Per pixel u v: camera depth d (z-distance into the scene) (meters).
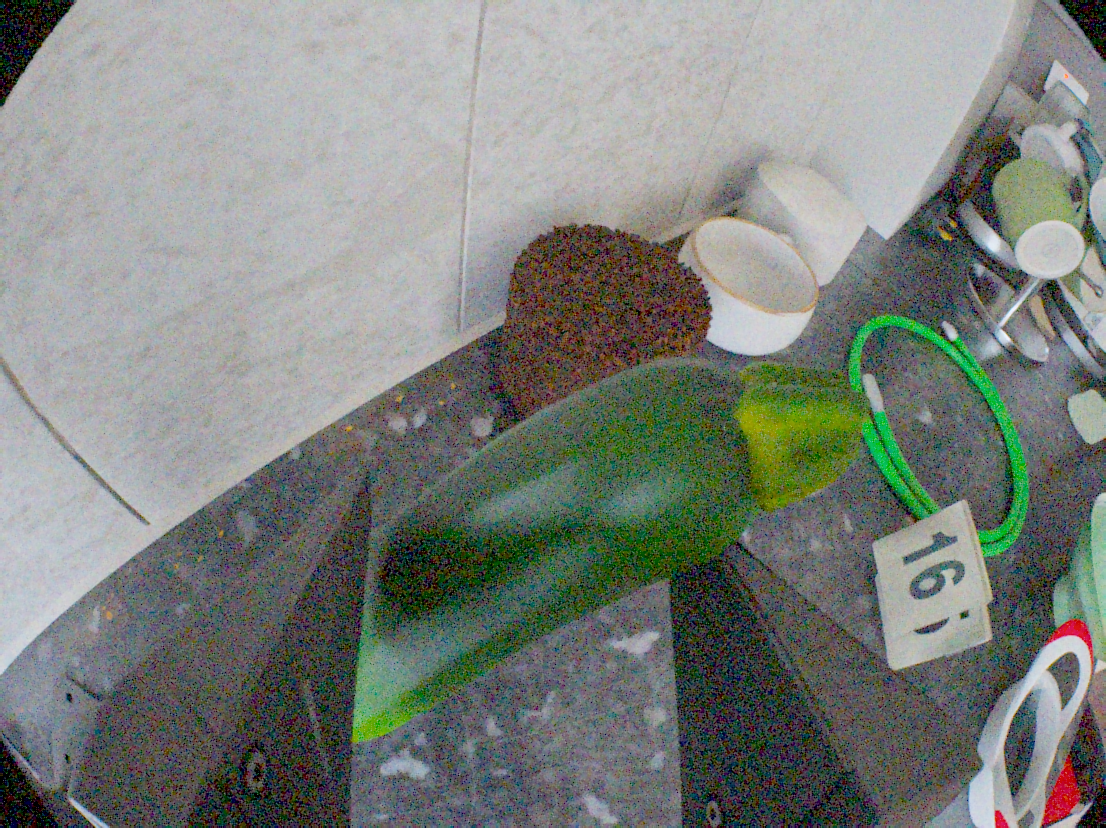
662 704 0.224
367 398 0.282
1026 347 0.444
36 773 0.100
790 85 0.354
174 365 0.171
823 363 0.365
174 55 0.090
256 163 0.142
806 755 0.055
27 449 0.125
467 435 0.282
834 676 0.060
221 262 0.159
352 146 0.167
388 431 0.275
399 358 0.285
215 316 0.173
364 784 0.181
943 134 0.382
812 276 0.326
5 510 0.122
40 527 0.147
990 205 0.533
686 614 0.098
